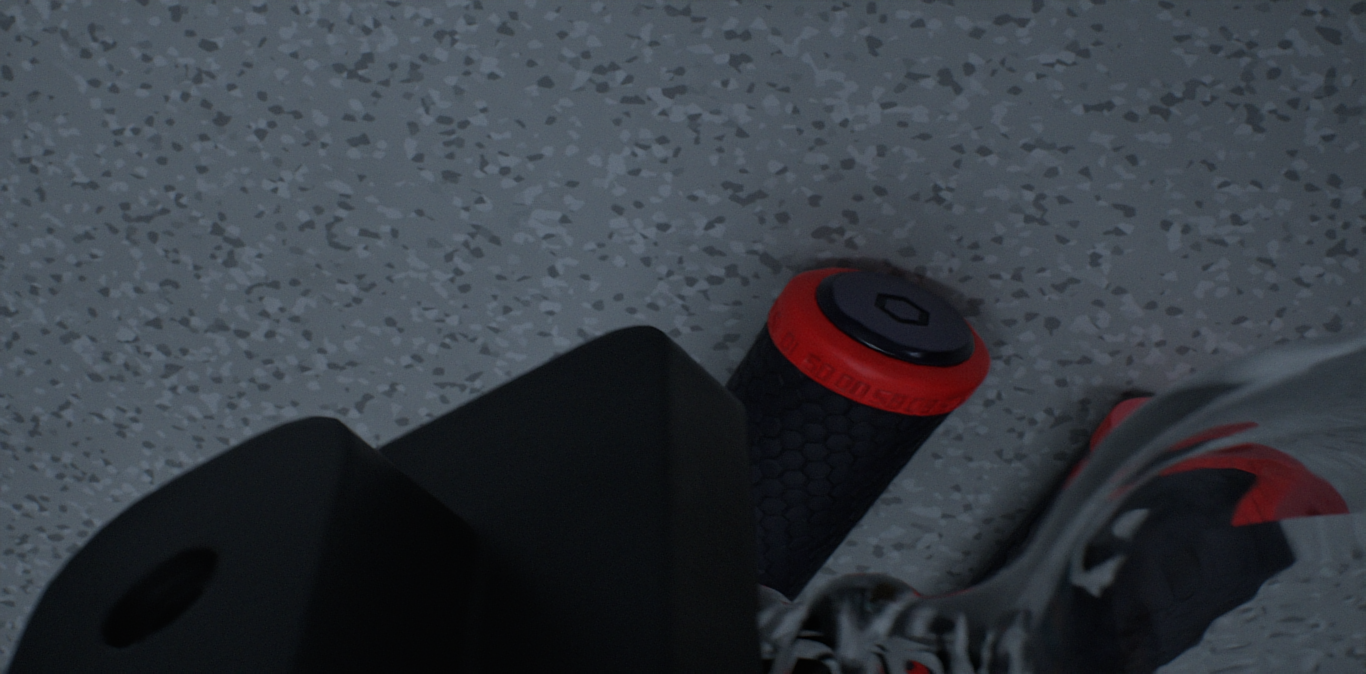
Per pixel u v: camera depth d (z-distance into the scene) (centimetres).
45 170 40.2
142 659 6.9
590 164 38.0
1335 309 37.1
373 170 38.9
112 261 41.2
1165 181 36.2
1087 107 35.7
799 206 37.8
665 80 36.8
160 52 38.2
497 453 8.3
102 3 37.8
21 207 40.8
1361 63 34.3
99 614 7.4
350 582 6.7
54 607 7.7
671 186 38.0
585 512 7.4
